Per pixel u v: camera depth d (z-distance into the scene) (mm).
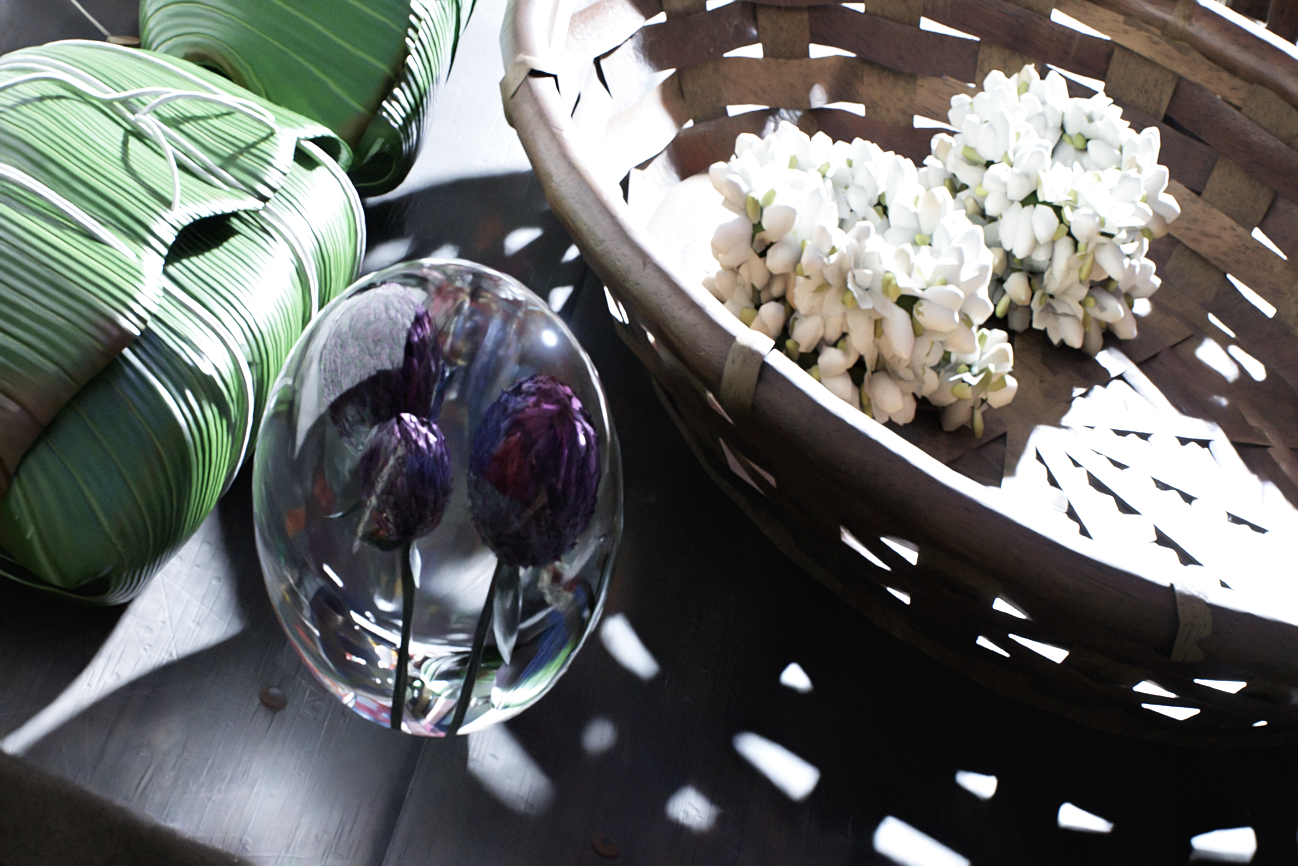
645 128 831
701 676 671
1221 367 859
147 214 627
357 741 615
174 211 631
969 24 909
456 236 787
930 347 750
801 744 664
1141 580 638
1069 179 814
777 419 654
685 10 860
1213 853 685
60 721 590
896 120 899
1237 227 892
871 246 740
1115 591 638
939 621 690
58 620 613
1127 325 834
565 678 655
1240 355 868
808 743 665
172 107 664
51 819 579
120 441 602
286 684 622
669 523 715
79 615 617
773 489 696
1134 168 828
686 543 711
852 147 782
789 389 654
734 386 658
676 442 744
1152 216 833
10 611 610
